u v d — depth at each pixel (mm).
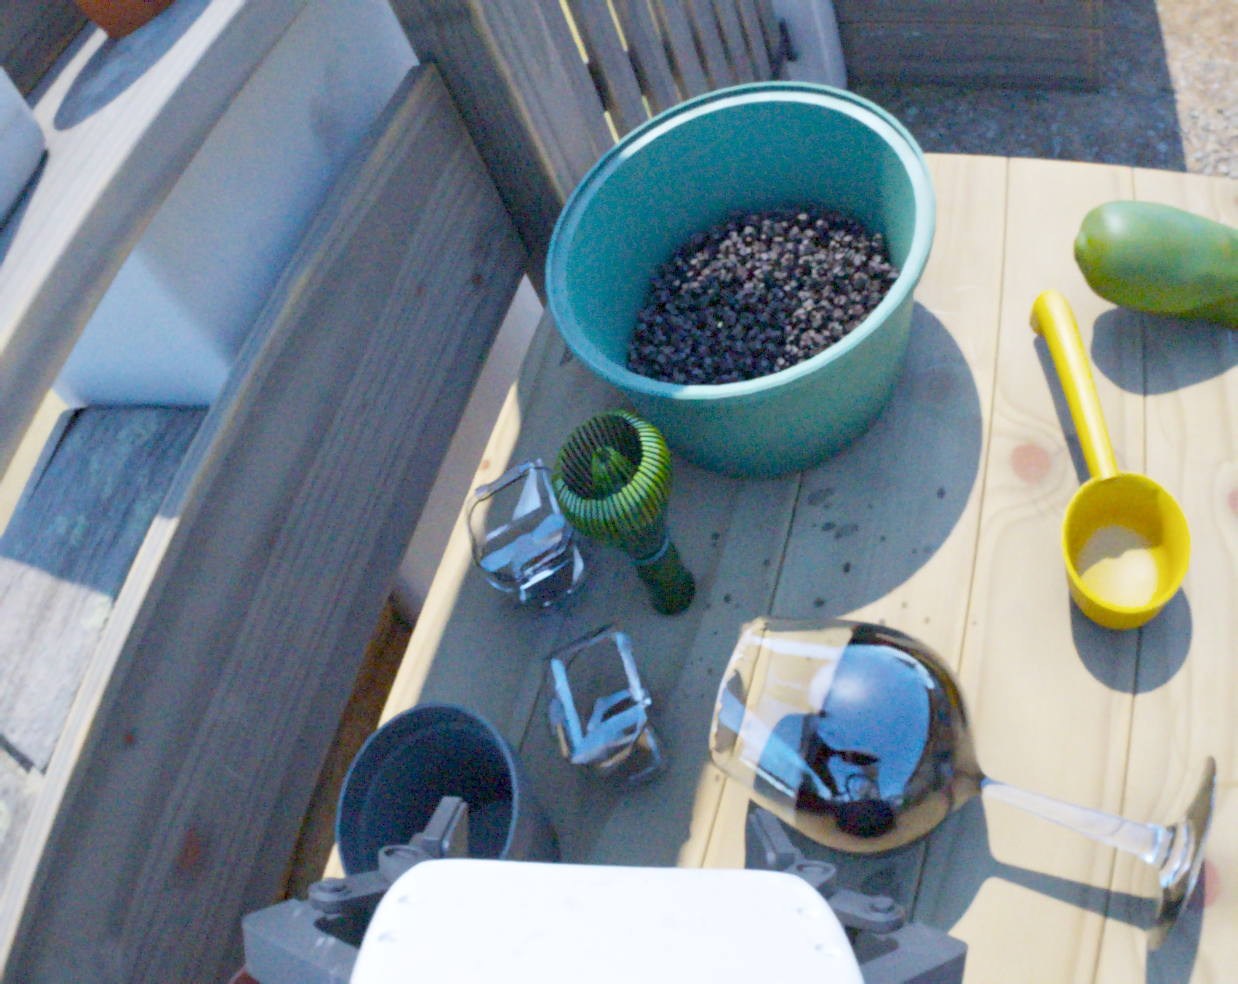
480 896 177
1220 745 372
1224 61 1702
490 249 714
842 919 210
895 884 405
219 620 499
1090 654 424
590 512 472
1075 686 419
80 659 541
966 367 536
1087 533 445
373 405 609
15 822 493
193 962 480
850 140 546
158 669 459
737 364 560
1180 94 1699
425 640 573
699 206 620
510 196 724
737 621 507
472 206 687
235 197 561
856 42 1956
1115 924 353
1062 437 489
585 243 571
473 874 192
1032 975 358
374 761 446
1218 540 422
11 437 218
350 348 583
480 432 847
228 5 277
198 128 267
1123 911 355
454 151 659
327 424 571
